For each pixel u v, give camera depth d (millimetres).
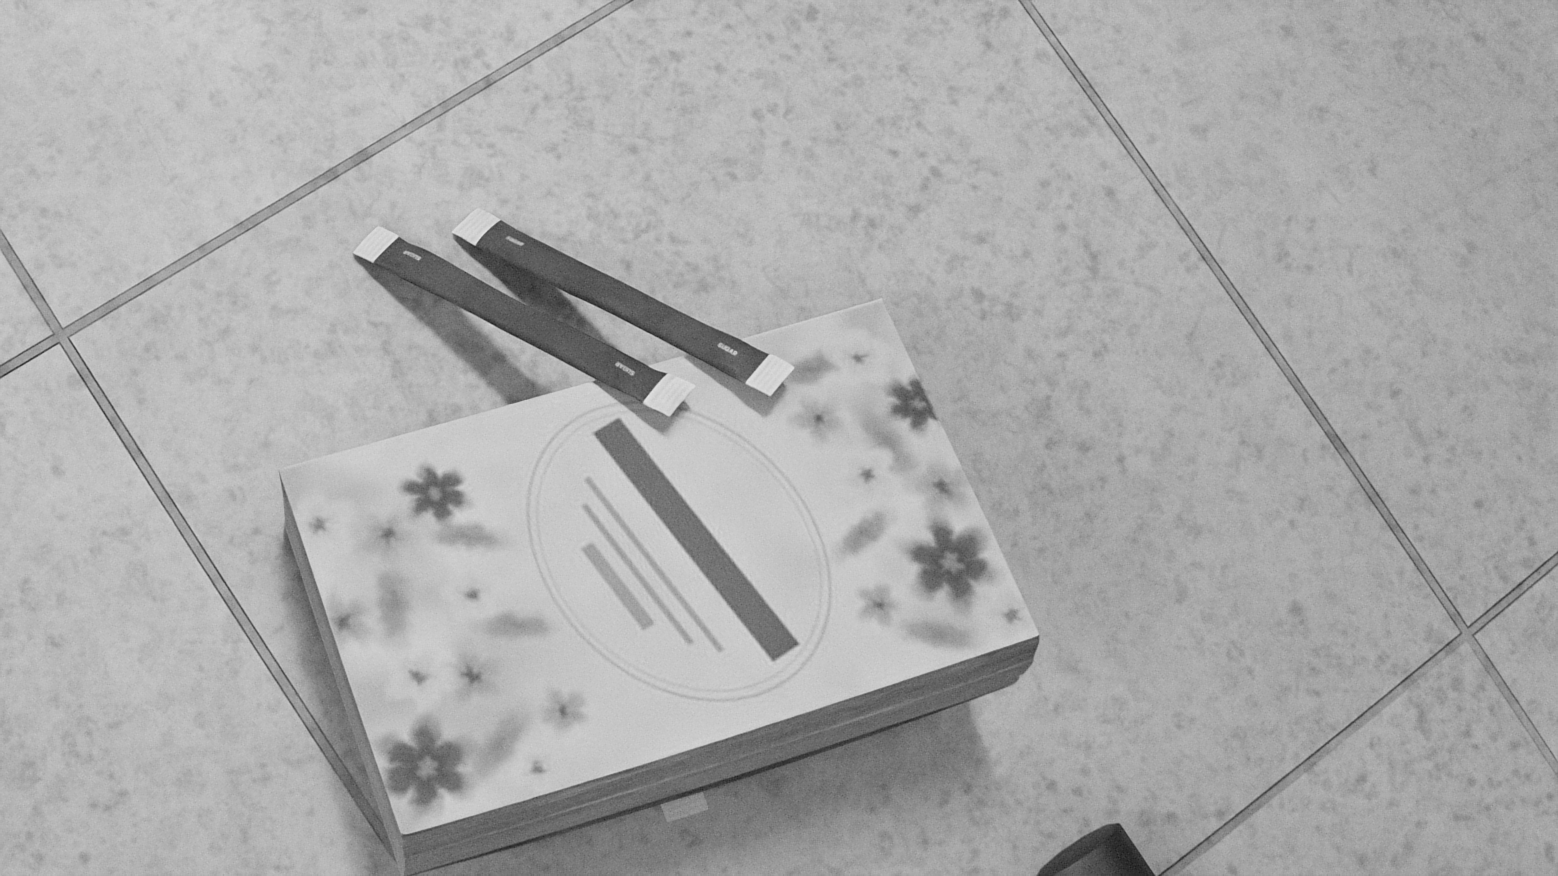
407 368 739
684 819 706
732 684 654
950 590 667
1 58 755
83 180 747
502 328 717
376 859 695
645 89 772
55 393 726
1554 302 781
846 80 780
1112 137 783
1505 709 738
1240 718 730
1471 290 779
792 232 763
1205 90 791
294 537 699
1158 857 715
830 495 683
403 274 735
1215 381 762
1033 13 793
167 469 723
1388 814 725
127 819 692
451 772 640
